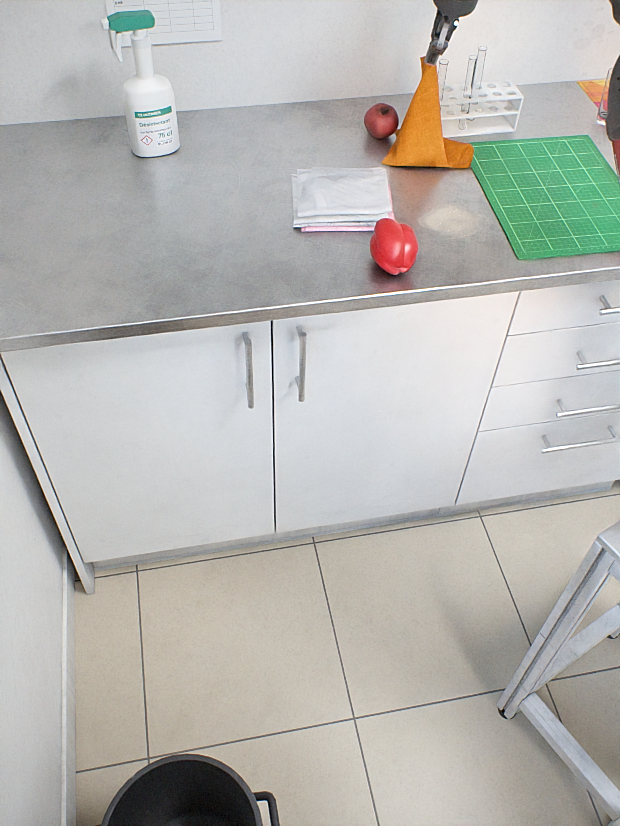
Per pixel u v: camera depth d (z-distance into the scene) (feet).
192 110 5.292
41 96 5.040
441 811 5.268
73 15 4.706
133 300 4.065
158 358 4.363
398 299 4.191
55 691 5.248
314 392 4.850
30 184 4.700
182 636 6.016
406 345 4.683
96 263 4.247
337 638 6.036
